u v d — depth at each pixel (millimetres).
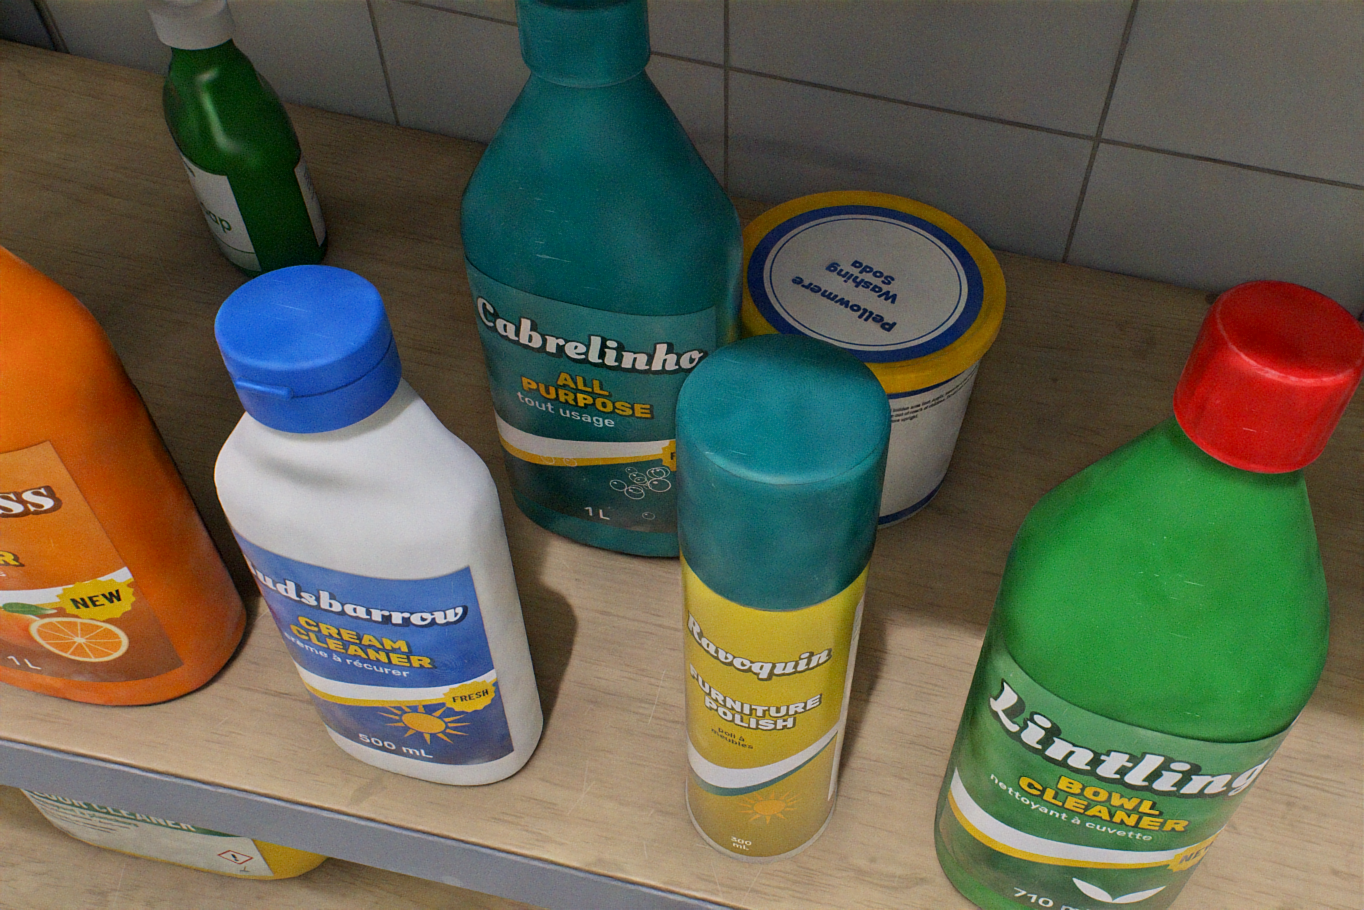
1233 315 272
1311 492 595
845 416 310
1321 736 506
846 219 532
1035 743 355
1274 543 296
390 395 333
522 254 419
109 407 387
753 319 483
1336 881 466
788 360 322
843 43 638
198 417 569
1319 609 318
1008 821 391
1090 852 387
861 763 480
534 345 449
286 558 364
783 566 317
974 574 545
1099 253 698
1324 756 500
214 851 807
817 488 297
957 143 666
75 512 391
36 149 685
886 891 448
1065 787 363
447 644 388
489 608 388
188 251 642
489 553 375
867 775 477
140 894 840
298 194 606
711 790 423
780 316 487
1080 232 690
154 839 810
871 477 309
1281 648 312
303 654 410
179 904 837
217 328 313
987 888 429
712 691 374
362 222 669
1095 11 597
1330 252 666
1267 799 485
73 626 428
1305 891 462
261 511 352
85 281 621
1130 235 685
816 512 303
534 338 446
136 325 604
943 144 668
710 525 314
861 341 482
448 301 634
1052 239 698
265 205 596
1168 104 624
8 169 672
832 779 437
